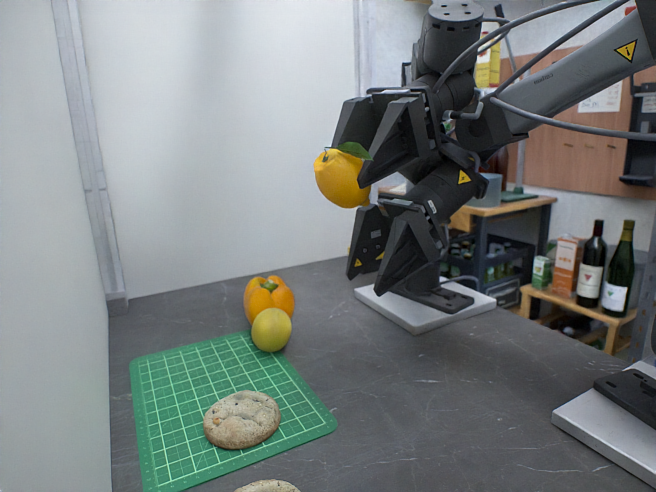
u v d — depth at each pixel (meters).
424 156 0.450
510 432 0.458
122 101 0.792
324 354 0.640
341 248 1.110
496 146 0.502
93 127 0.746
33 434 0.196
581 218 1.577
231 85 0.881
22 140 0.295
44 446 0.210
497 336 0.668
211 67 0.854
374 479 0.406
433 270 0.758
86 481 0.293
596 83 0.399
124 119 0.801
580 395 0.485
